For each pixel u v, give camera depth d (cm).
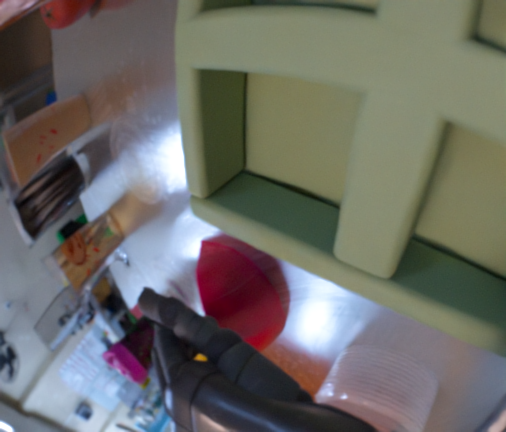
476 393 22.8
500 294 13.6
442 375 23.0
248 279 23.4
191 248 27.7
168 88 16.4
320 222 15.3
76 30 15.1
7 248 149.8
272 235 14.5
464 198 13.0
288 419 11.6
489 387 21.5
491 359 19.3
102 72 17.8
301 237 14.4
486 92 6.7
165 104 17.4
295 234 14.5
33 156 16.8
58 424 248.1
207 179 14.6
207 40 8.8
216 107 12.6
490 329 12.2
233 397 12.0
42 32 89.0
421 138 8.6
